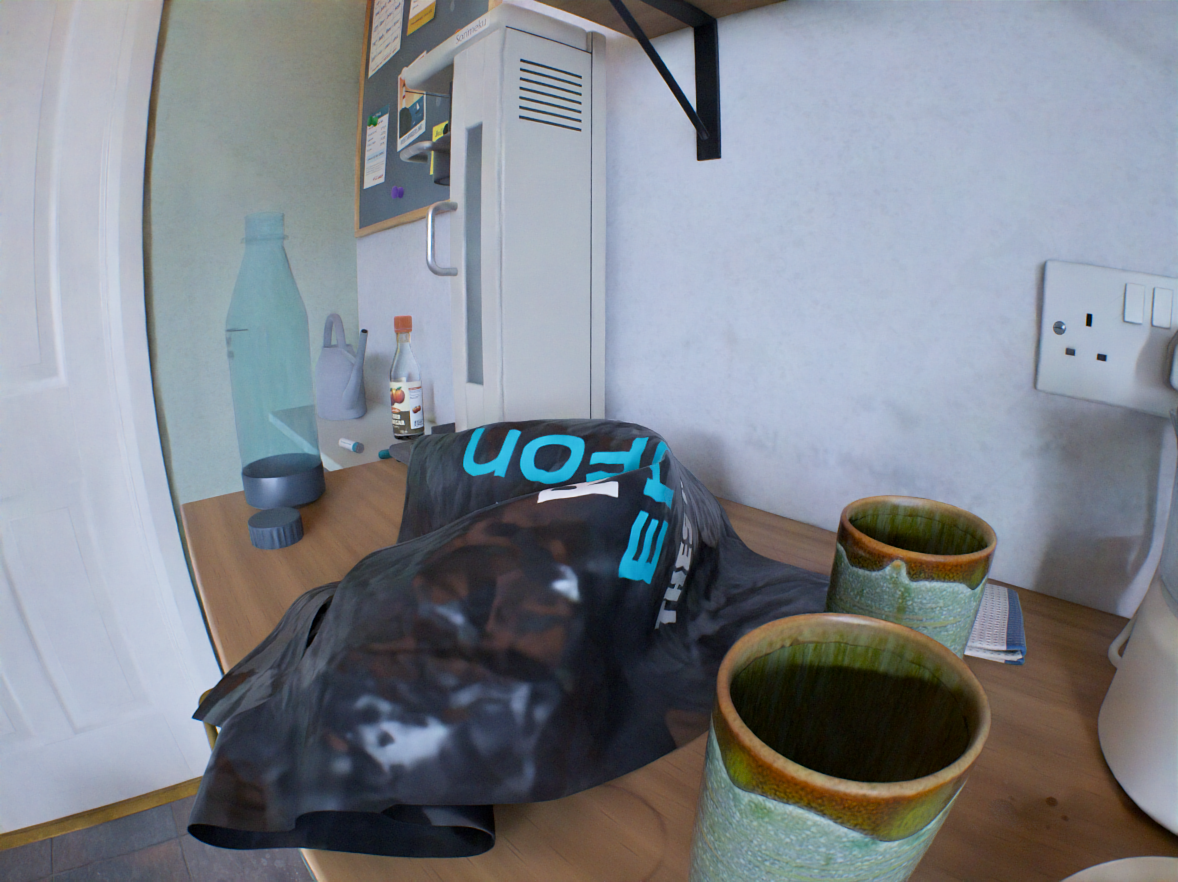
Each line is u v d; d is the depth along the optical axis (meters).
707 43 0.418
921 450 0.371
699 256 0.485
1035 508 0.311
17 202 0.607
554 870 0.157
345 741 0.155
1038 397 0.300
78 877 0.626
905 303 0.361
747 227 0.444
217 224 0.847
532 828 0.175
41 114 0.591
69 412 0.764
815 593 0.310
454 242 0.485
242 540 0.398
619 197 0.538
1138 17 0.178
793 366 0.439
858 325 0.392
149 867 0.728
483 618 0.192
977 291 0.320
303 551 0.388
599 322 0.533
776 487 0.471
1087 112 0.229
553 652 0.188
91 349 0.778
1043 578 0.309
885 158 0.345
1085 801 0.143
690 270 0.495
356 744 0.155
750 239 0.444
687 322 0.509
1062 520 0.296
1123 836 0.120
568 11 0.405
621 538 0.230
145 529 0.837
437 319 0.843
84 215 0.711
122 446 0.829
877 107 0.338
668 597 0.275
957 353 0.339
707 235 0.474
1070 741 0.178
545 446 0.302
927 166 0.324
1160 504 0.241
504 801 0.158
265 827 0.158
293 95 0.875
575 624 0.196
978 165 0.297
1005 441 0.323
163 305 0.810
